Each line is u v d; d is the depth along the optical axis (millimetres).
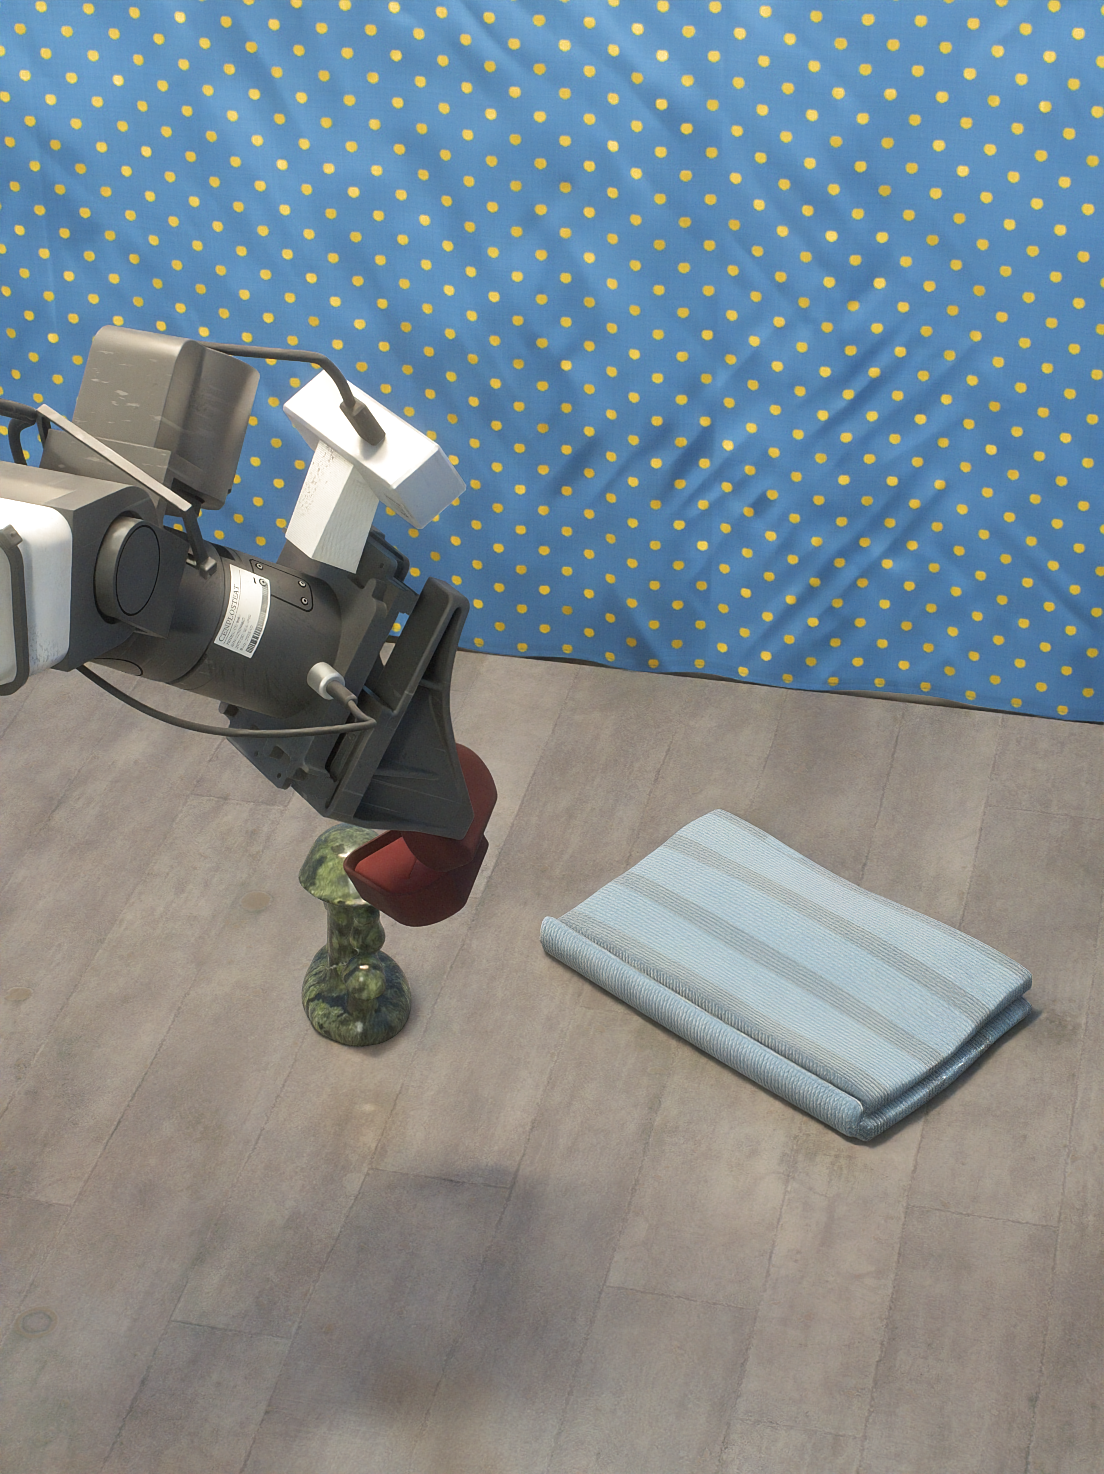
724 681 1768
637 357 1614
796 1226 1327
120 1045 1437
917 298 1566
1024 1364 1255
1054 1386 1245
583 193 1575
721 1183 1352
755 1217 1333
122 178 1634
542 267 1601
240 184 1614
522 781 1626
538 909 1528
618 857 1566
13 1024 1452
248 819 1597
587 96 1545
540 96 1549
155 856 1569
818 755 1646
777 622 1684
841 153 1526
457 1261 1310
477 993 1470
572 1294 1292
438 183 1590
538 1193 1347
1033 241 1531
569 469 1666
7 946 1504
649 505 1661
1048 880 1546
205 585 1106
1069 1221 1329
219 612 1110
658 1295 1291
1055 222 1523
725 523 1662
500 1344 1267
